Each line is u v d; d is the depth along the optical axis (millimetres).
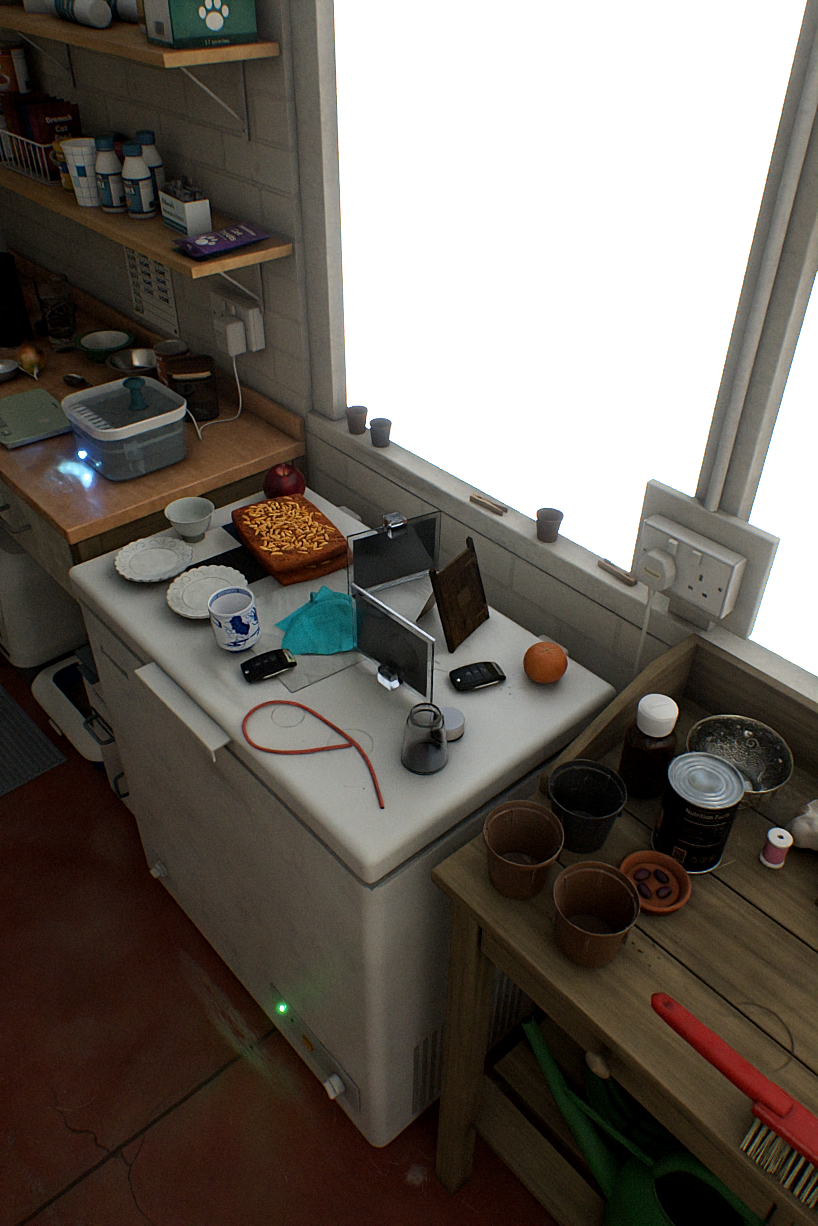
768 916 1077
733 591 1235
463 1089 1386
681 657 1286
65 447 1889
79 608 2537
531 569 1552
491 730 1317
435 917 1337
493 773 1258
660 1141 1390
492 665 1403
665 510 1285
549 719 1336
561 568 1497
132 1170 1649
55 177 1990
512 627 1499
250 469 1860
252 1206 1606
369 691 1377
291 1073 1785
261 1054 1814
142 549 1626
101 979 1933
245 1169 1652
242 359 1986
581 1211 1390
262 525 1626
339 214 1629
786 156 992
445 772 1254
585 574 1461
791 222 1016
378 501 1814
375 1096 1530
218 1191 1624
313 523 1636
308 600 1546
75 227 2343
